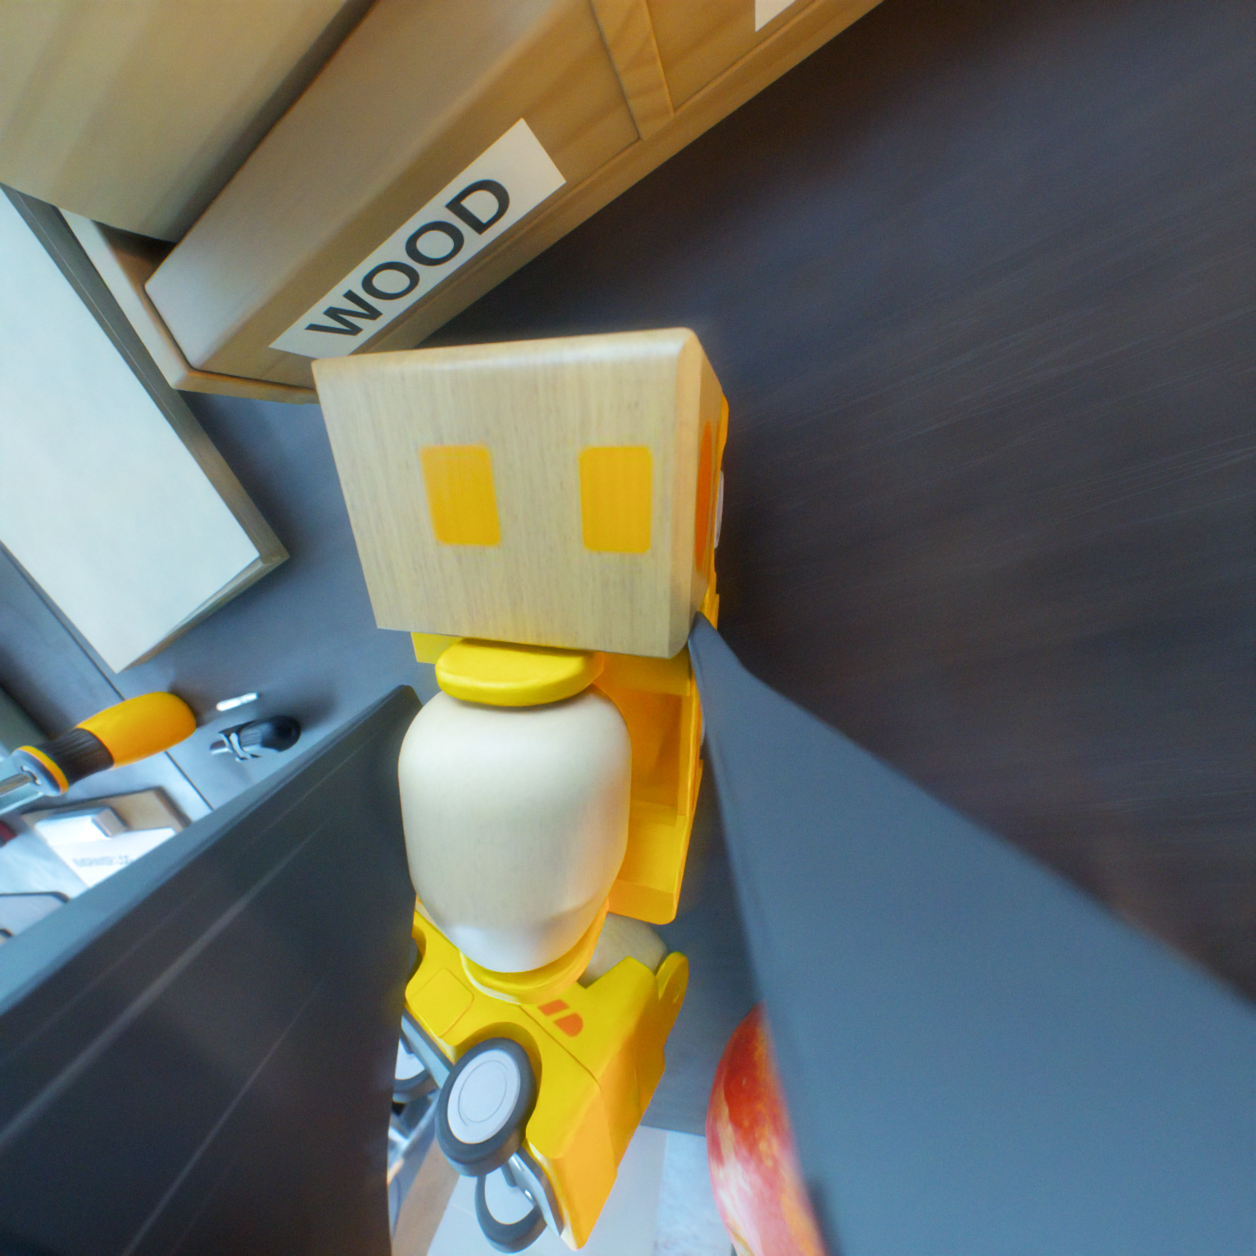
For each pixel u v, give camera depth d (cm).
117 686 25.5
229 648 21.4
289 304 9.8
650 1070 16.1
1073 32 8.0
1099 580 11.1
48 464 18.0
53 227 14.6
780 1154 12.5
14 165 7.8
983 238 9.4
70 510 18.7
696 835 18.0
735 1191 13.7
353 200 8.2
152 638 20.7
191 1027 5.0
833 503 12.0
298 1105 5.9
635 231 10.9
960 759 13.9
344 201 8.2
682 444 5.9
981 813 14.4
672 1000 17.2
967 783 14.1
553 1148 11.6
